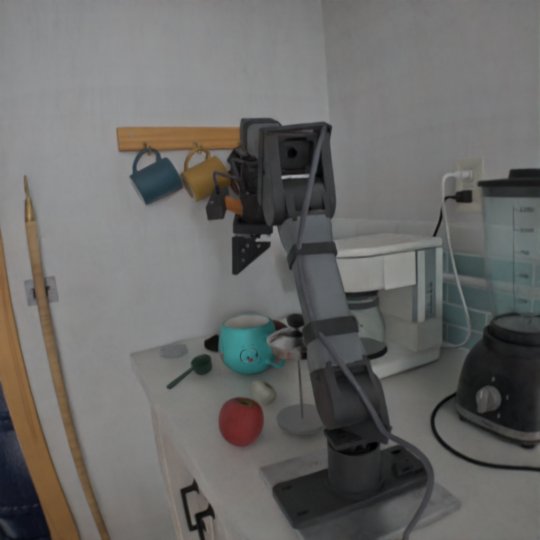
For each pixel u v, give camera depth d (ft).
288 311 4.115
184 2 3.229
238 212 2.655
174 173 3.126
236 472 1.847
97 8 2.905
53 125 2.923
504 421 1.822
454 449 1.848
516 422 1.773
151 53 3.183
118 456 3.482
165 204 3.407
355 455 1.539
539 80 2.203
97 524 3.201
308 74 3.874
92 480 3.388
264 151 1.794
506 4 2.260
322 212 1.775
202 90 3.425
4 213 2.841
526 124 2.362
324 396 1.578
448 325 3.122
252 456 1.959
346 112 3.809
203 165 3.291
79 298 3.185
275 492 1.594
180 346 3.269
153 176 3.078
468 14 2.507
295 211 1.747
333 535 1.382
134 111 3.194
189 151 3.443
